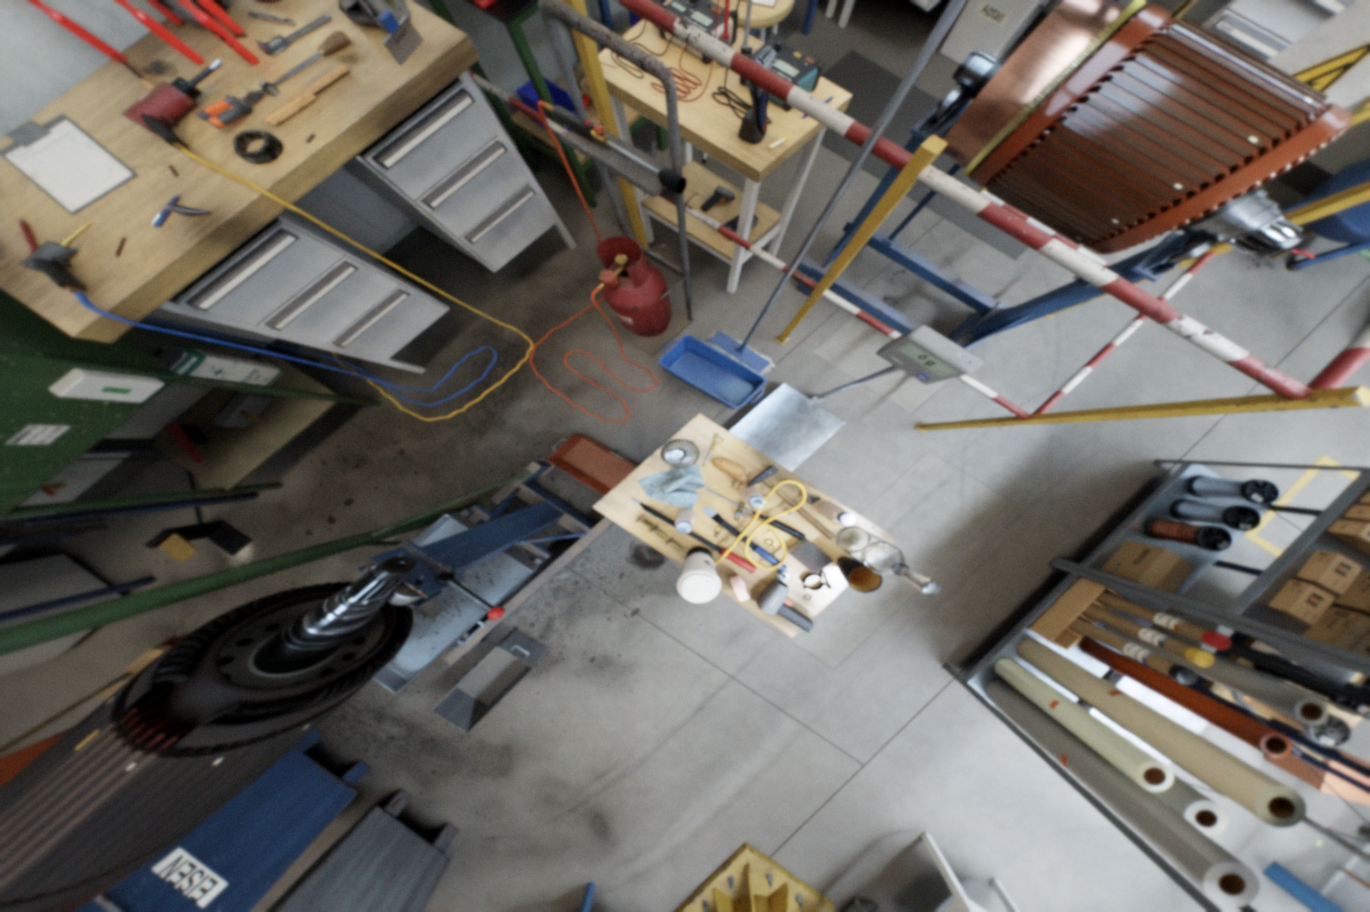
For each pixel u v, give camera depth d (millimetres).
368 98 771
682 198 800
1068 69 637
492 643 1501
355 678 592
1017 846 1447
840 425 1493
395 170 908
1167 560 1299
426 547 793
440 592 748
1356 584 1014
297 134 764
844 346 1600
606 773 1464
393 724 1476
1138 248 1638
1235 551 1537
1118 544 1421
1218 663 1105
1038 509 1549
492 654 1494
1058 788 1464
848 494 1551
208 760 475
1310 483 1560
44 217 749
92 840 451
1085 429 1575
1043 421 1007
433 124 868
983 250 1636
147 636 1499
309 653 573
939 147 552
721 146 860
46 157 755
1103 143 675
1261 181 629
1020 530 1542
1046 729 1155
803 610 741
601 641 1502
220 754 480
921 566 1529
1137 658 1121
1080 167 719
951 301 1617
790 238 1638
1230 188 642
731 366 1484
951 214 1644
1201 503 1377
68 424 867
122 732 448
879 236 1472
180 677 476
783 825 1451
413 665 1080
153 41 779
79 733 461
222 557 1524
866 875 1438
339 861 1194
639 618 1510
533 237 1393
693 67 876
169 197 753
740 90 872
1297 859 1446
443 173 991
